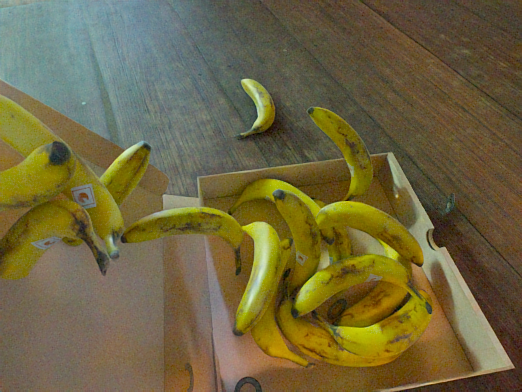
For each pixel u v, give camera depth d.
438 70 0.860
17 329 0.308
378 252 0.543
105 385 0.349
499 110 0.765
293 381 0.433
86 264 0.396
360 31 0.978
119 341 0.384
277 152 0.684
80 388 0.328
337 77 0.841
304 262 0.482
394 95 0.798
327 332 0.436
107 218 0.315
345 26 0.995
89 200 0.317
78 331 0.352
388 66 0.870
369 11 1.054
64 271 0.370
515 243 0.559
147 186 0.545
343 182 0.629
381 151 0.687
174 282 0.491
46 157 0.229
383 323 0.416
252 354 0.452
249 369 0.441
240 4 1.076
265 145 0.696
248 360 0.447
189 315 0.470
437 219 0.588
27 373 0.299
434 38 0.955
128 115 0.752
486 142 0.704
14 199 0.272
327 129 0.535
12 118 0.281
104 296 0.396
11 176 0.267
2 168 0.367
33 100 0.390
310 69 0.859
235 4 1.077
